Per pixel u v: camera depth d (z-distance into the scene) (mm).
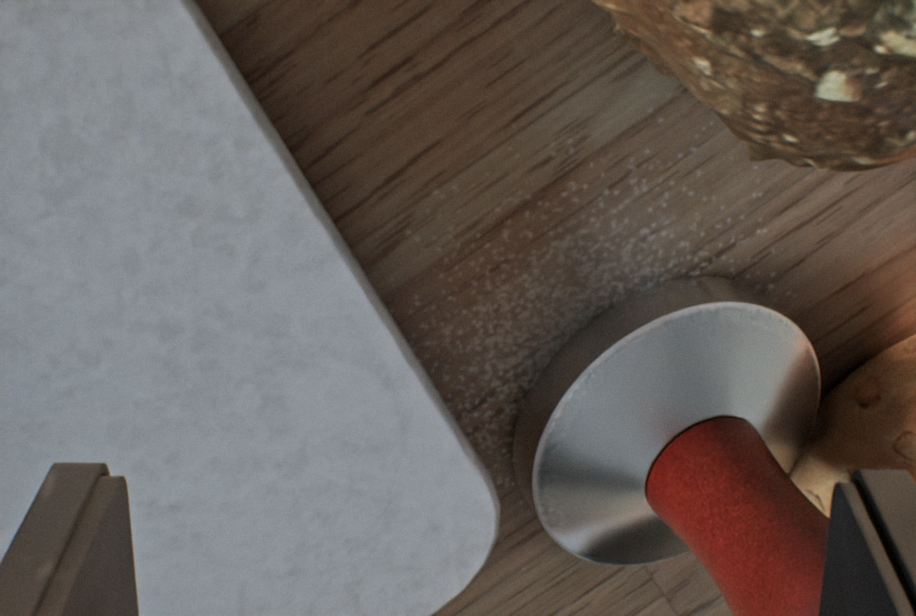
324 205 233
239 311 215
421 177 237
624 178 252
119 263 204
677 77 214
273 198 208
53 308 204
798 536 239
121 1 185
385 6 219
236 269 212
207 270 210
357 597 254
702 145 254
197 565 238
